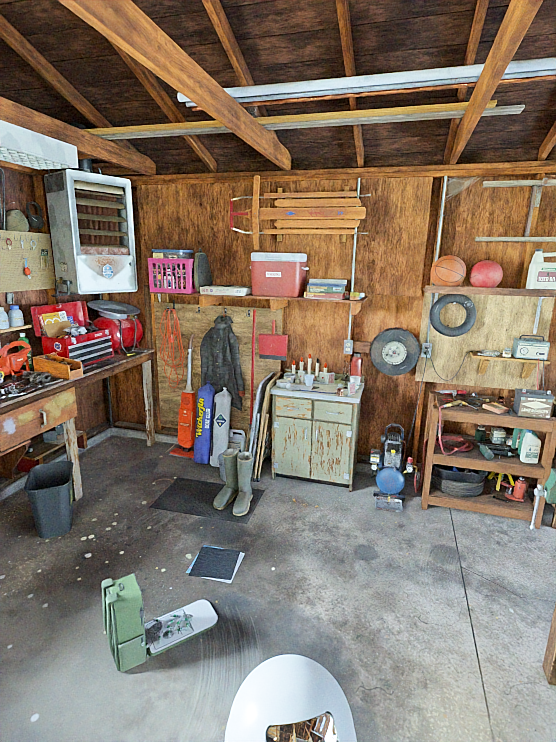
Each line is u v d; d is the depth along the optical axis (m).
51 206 3.276
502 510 2.988
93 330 3.508
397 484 3.161
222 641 2.044
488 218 3.089
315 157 3.308
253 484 3.450
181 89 1.744
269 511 3.088
